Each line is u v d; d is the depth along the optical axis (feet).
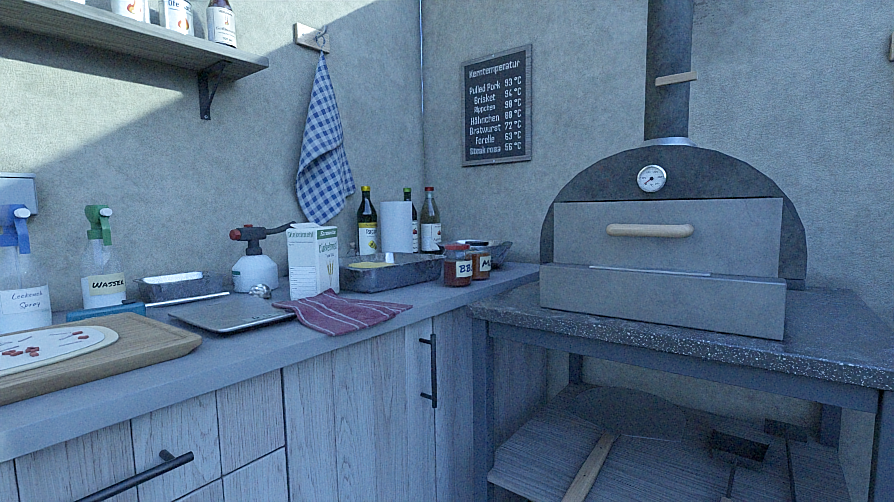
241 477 2.054
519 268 4.577
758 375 2.040
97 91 3.022
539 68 4.751
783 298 2.058
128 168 3.190
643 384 4.381
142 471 1.718
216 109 3.674
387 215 4.618
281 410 2.209
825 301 2.895
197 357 1.937
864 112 3.212
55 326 2.253
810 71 3.377
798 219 2.135
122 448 1.660
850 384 1.841
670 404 4.069
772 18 3.488
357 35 4.868
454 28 5.391
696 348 2.134
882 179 3.187
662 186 2.463
